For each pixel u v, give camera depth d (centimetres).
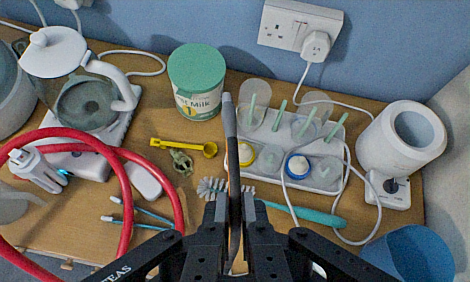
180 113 69.5
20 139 48.5
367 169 65.9
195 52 61.7
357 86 73.5
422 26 56.4
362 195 64.9
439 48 59.9
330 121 69.4
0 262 130.6
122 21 70.0
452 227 56.8
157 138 66.4
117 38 75.3
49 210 58.3
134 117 68.1
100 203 59.7
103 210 59.2
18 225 56.8
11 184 59.8
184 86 58.0
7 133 62.6
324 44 56.9
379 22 57.4
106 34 74.8
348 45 63.4
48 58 48.7
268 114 70.7
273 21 57.7
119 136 63.7
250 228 14.1
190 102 62.4
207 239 13.3
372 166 64.1
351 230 61.6
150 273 55.2
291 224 61.0
